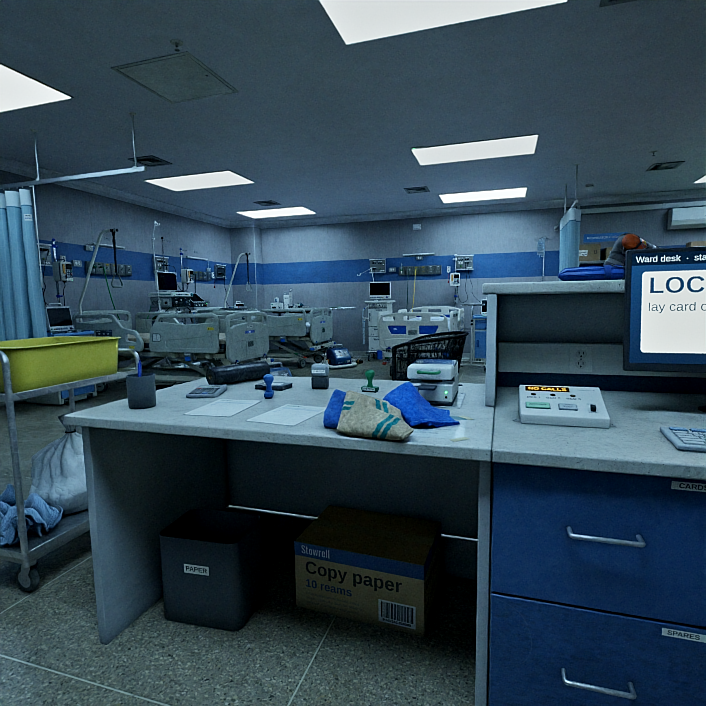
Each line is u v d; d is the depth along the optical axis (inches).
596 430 43.43
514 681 41.36
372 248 336.73
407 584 57.73
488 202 298.55
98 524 55.67
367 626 59.83
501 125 165.75
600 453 37.05
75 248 229.23
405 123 162.36
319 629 59.43
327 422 45.14
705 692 36.71
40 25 102.08
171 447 67.78
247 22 102.24
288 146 184.40
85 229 234.48
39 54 113.85
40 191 211.37
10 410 62.50
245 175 225.52
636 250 47.97
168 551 60.06
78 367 73.87
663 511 36.15
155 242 281.76
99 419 51.37
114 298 252.87
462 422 46.95
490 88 136.37
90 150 185.25
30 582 67.56
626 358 48.35
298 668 53.17
